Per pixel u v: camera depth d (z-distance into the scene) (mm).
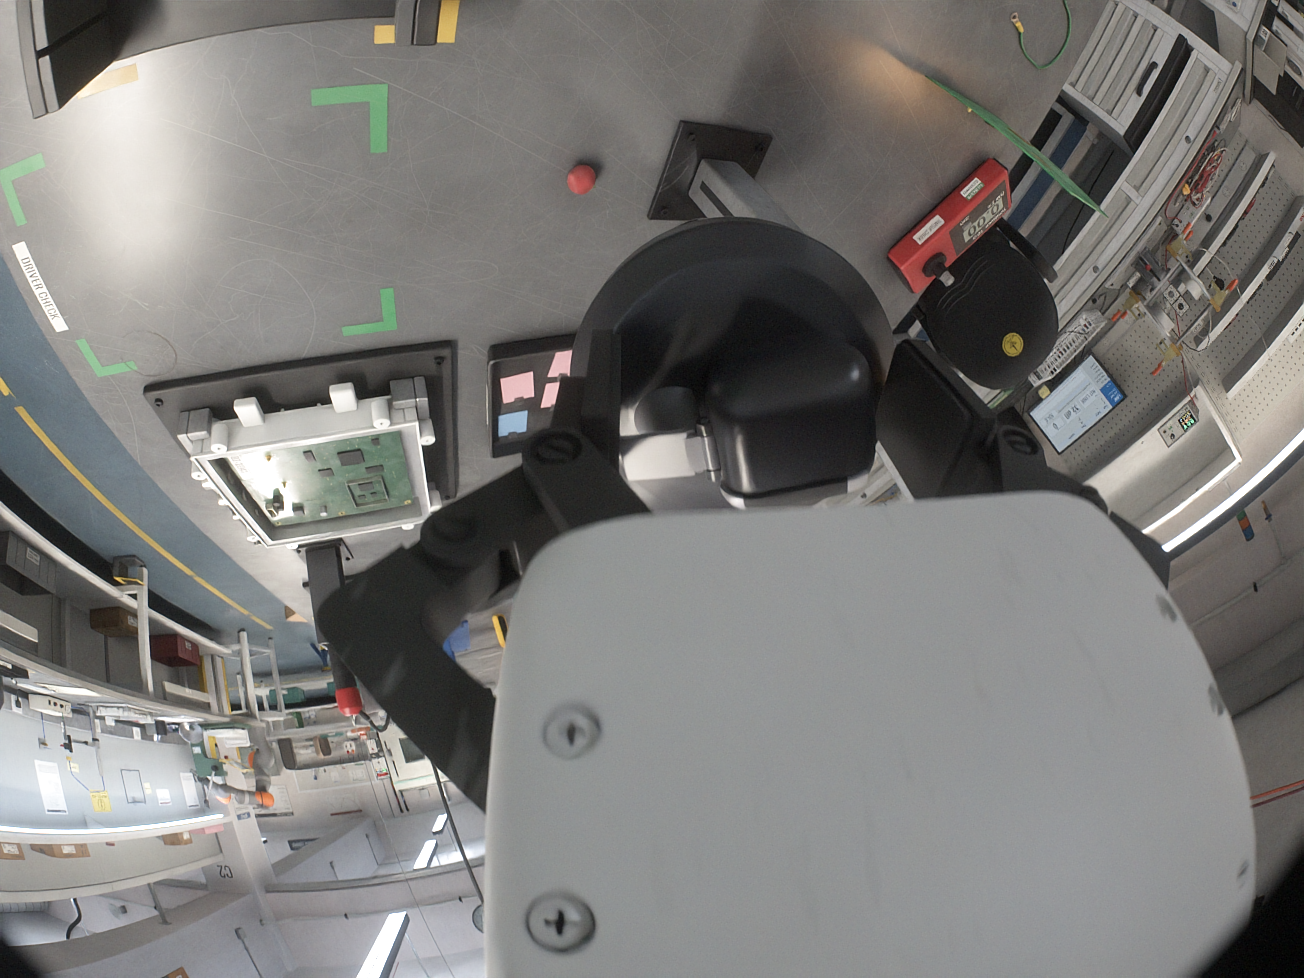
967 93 436
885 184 525
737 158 423
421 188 345
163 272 288
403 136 306
